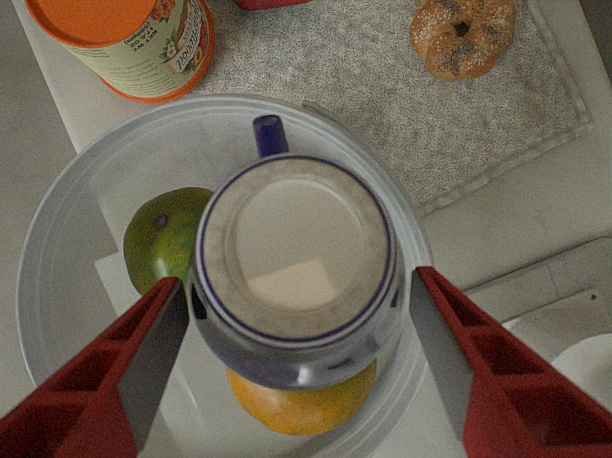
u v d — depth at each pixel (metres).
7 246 1.240
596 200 0.372
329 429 0.190
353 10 0.361
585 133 0.369
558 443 0.062
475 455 0.065
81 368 0.071
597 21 0.488
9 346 1.257
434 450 0.386
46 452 0.064
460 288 0.378
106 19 0.255
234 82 0.365
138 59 0.279
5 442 0.057
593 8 0.485
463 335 0.072
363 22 0.361
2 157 1.225
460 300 0.083
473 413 0.065
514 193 0.372
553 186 0.372
